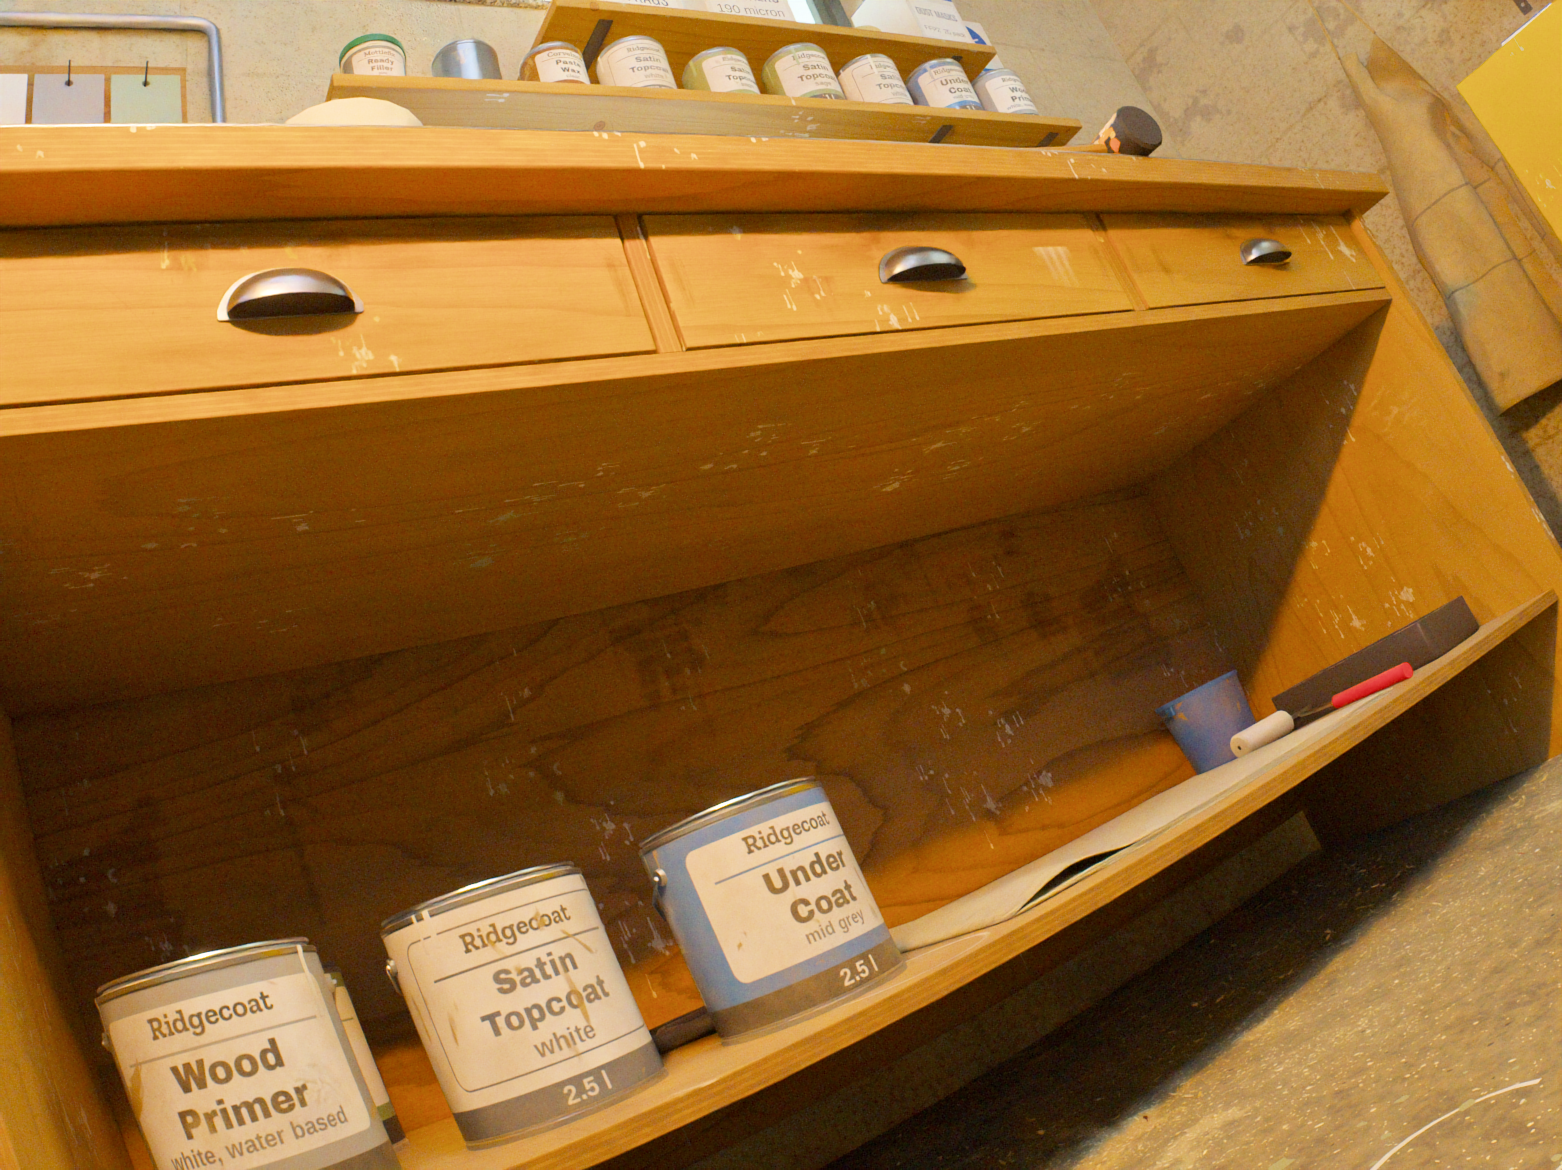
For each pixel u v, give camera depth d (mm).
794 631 1444
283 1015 508
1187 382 1560
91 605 695
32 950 553
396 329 719
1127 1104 924
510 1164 489
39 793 765
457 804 1051
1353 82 2484
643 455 958
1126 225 1355
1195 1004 1185
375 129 727
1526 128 1862
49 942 644
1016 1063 1268
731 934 739
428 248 769
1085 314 1217
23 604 641
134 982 466
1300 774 1040
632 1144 531
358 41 1265
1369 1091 705
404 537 869
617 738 1212
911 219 1126
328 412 665
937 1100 1224
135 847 805
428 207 777
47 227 575
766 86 1794
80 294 571
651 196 908
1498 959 847
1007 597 1698
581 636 1255
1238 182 1464
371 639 1022
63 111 1140
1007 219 1221
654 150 889
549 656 1215
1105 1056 1131
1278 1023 975
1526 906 947
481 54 1380
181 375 597
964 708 1537
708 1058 698
